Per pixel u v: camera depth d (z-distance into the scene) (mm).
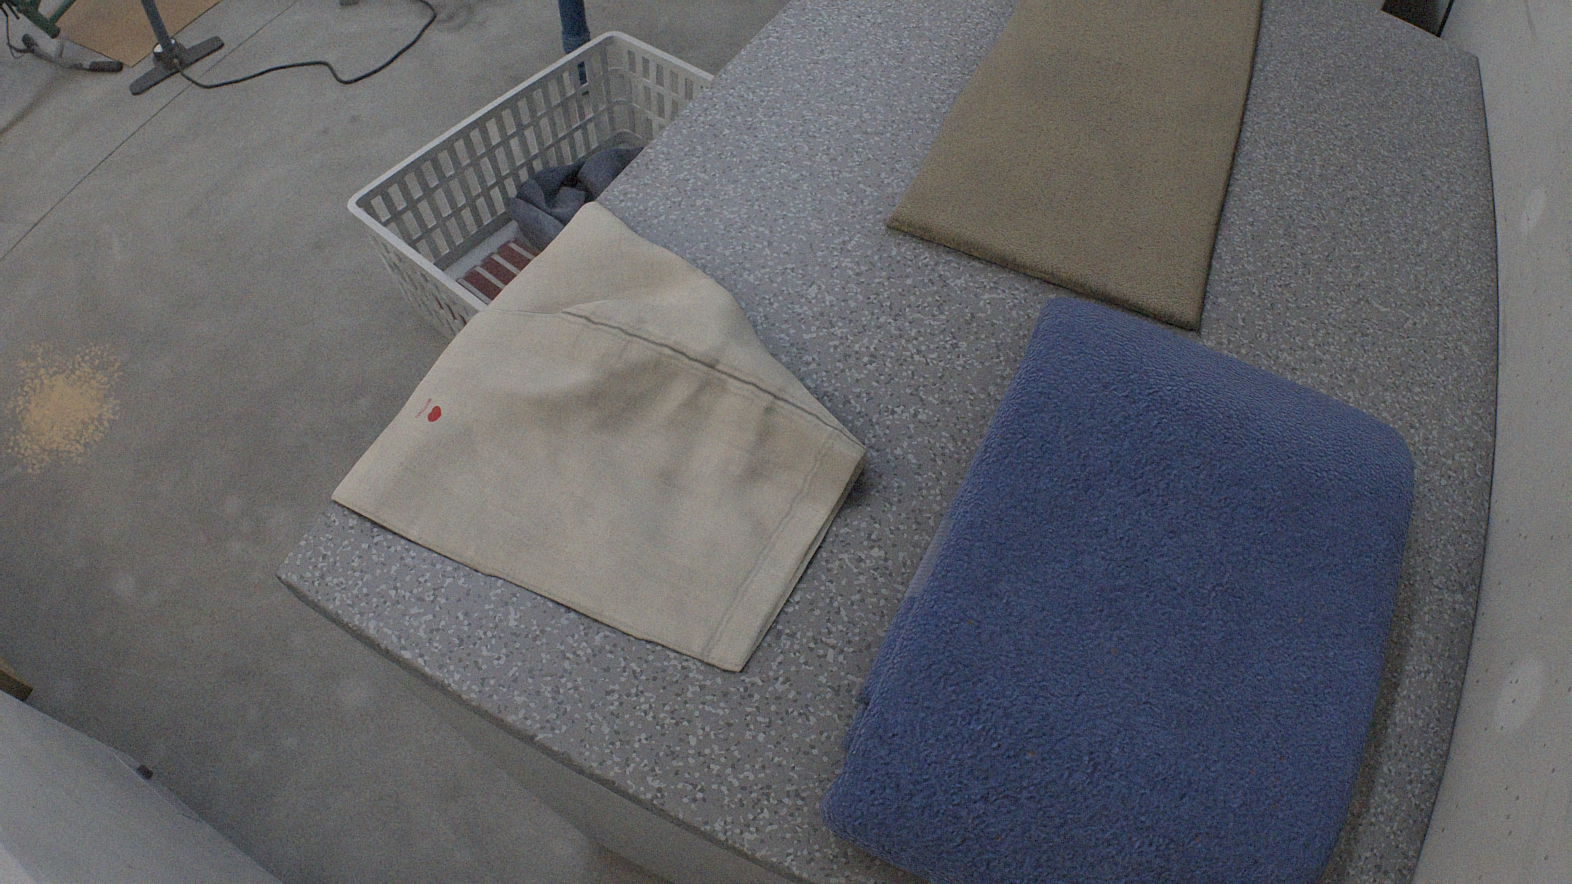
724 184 647
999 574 426
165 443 1584
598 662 462
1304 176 660
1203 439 448
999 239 603
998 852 369
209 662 1351
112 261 1849
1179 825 356
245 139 2057
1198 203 629
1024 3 760
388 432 533
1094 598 420
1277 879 340
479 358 552
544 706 448
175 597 1413
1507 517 468
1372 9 815
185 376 1670
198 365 1684
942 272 602
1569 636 346
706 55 2172
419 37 2246
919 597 424
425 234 1715
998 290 593
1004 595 420
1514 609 414
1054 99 687
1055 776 371
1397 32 793
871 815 380
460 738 1301
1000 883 368
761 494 511
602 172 1834
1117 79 705
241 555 1462
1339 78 738
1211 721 381
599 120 1906
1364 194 652
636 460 523
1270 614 409
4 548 1448
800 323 579
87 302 1783
